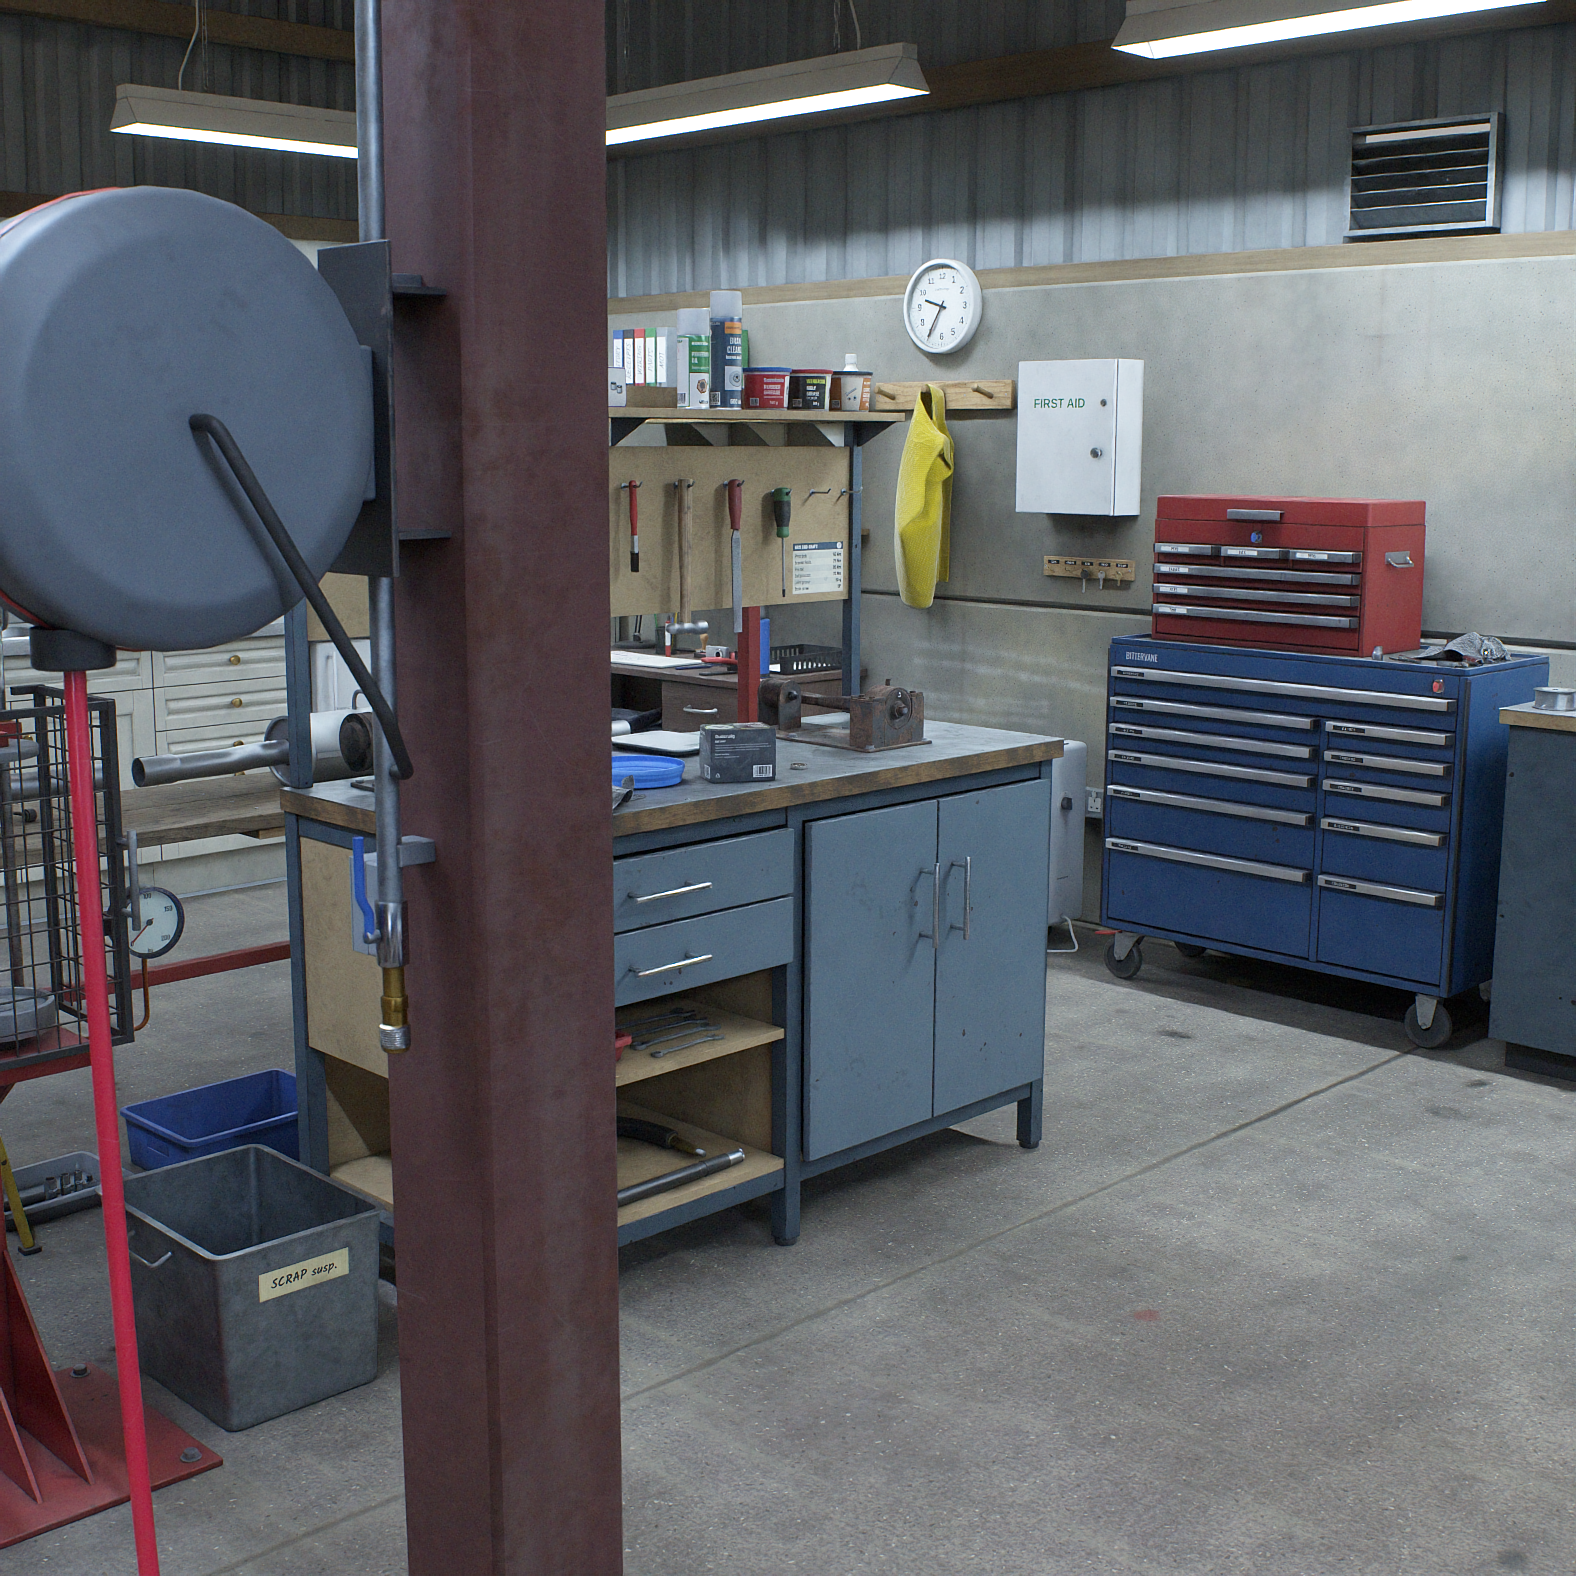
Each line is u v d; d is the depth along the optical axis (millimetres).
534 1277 1688
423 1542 1784
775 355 6923
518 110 1526
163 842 3728
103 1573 2602
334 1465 2898
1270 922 5166
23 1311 2902
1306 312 5435
